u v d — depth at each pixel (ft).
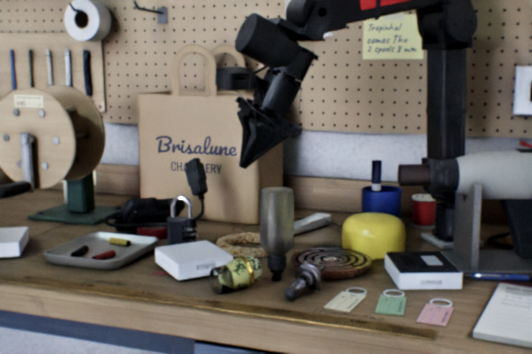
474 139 4.571
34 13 5.553
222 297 3.170
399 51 4.584
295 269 3.264
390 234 3.731
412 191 4.666
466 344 2.658
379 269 3.572
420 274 3.251
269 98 3.416
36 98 4.221
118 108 5.422
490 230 4.352
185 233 3.834
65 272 3.547
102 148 4.480
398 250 3.777
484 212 4.521
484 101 4.447
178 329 3.054
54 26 5.507
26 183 4.222
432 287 3.265
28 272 3.552
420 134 4.690
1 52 5.704
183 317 3.035
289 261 3.712
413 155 4.729
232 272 3.206
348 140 4.874
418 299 3.139
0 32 5.699
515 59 4.342
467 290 3.258
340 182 4.836
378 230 3.724
